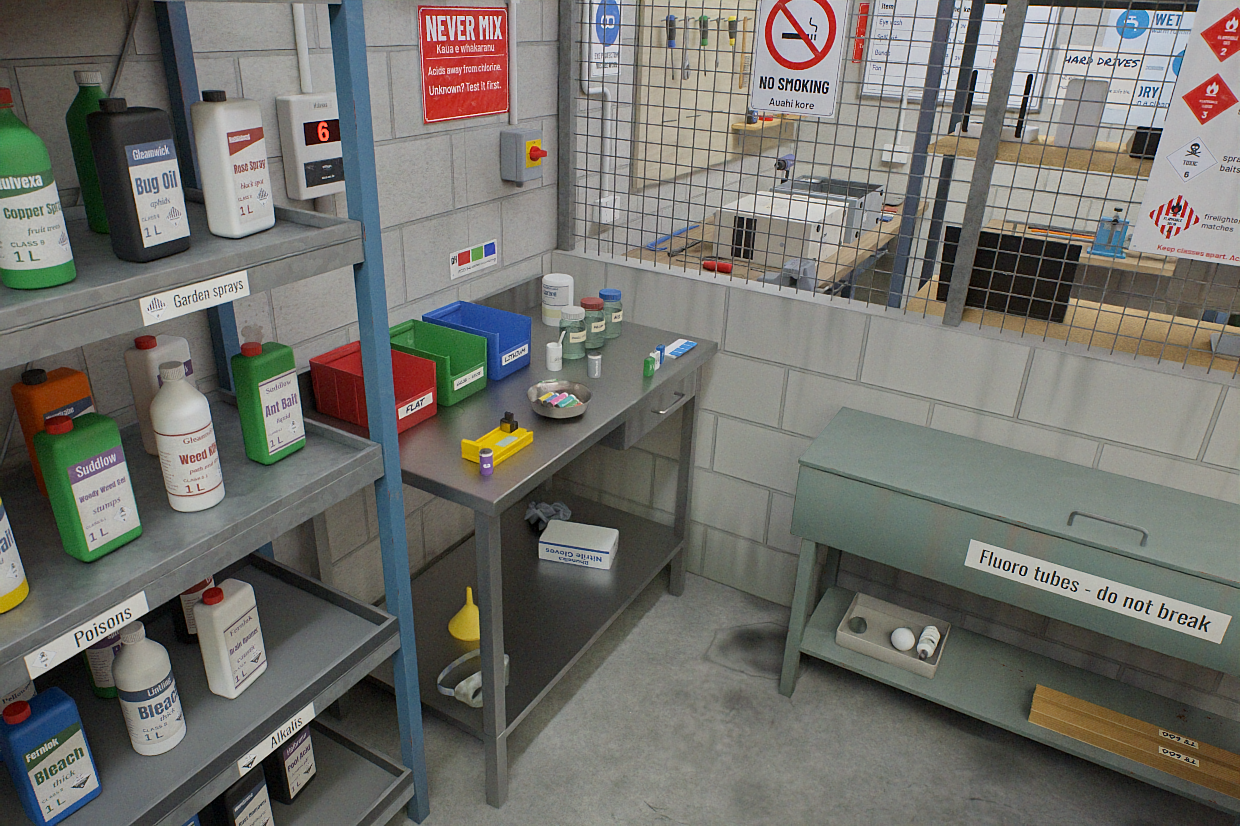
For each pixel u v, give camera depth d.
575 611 2.315
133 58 1.442
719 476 2.668
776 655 2.516
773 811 2.025
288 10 1.677
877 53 4.026
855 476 2.006
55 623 1.085
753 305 2.404
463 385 1.986
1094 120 2.128
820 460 2.064
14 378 1.402
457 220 2.266
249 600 1.518
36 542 1.268
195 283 1.143
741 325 2.445
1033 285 2.254
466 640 2.193
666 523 2.842
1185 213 1.834
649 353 2.312
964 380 2.182
